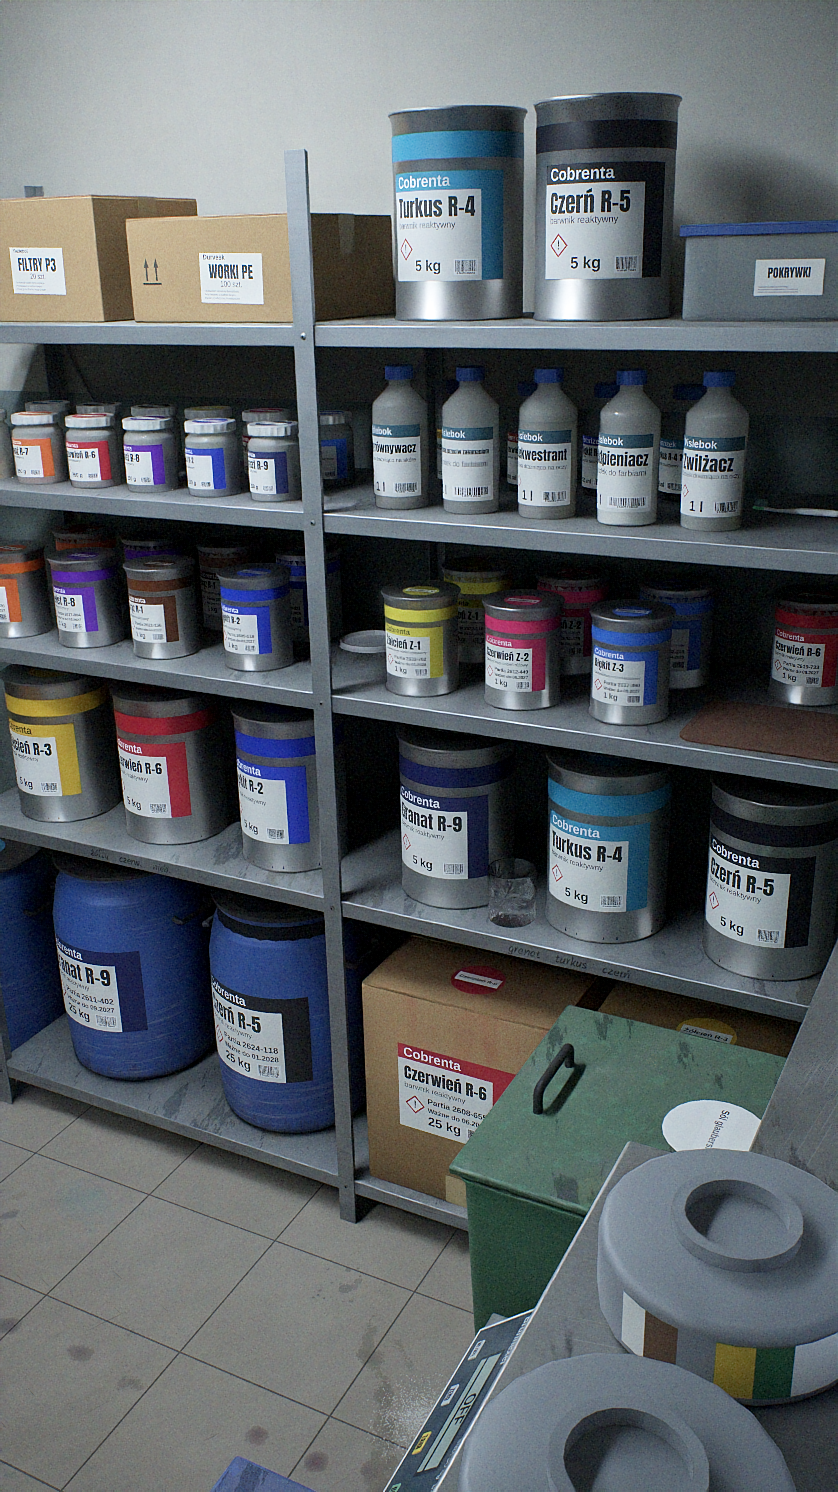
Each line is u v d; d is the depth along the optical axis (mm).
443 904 2242
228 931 2516
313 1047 2538
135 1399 2147
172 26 2360
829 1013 1101
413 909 2244
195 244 2065
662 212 1837
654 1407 338
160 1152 2740
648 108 1772
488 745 2152
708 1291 383
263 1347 2244
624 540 1824
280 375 2494
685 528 1866
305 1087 2565
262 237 2004
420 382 2365
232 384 2550
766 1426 373
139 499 2195
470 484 1980
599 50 2042
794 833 1910
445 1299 2337
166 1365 2212
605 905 2094
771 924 1966
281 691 2188
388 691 2156
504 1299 1729
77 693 2553
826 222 1686
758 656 2243
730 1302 379
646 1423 338
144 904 2662
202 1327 2289
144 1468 2024
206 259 2064
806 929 1972
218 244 2045
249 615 2238
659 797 2055
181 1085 2792
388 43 2190
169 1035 2771
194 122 2403
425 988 2324
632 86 2037
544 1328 409
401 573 2514
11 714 2585
